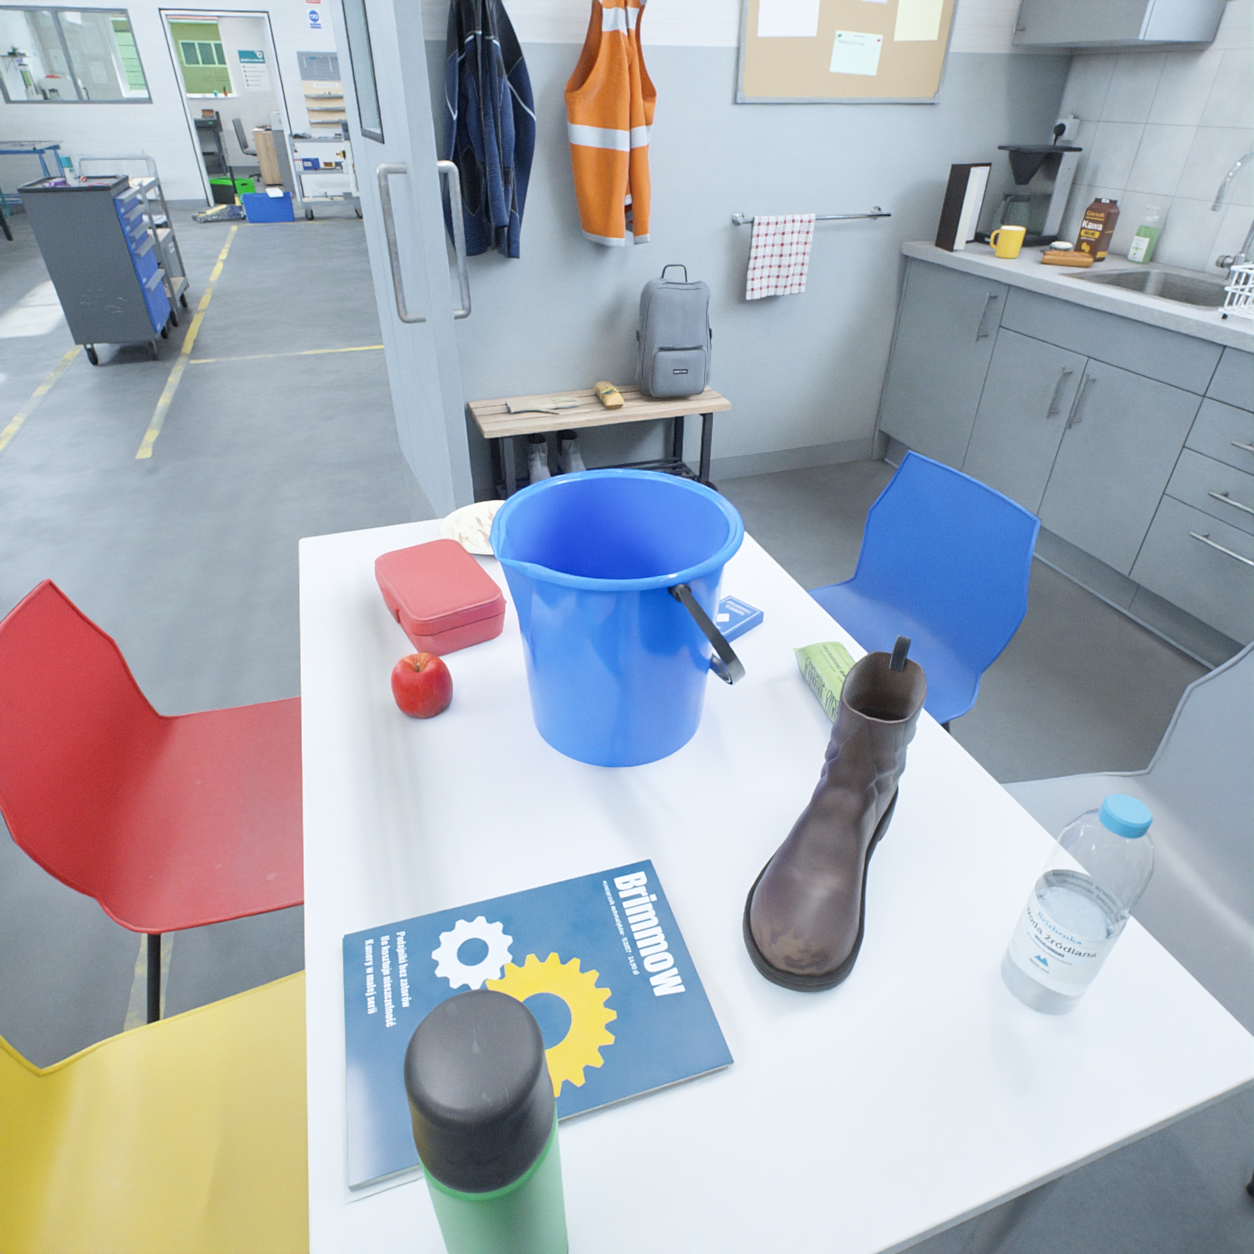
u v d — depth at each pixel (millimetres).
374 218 2221
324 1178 574
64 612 1165
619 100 2402
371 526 3011
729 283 2946
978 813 867
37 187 4142
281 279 6760
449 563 1162
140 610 2523
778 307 3062
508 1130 376
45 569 2731
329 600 1214
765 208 2842
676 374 2773
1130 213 2800
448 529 1380
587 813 863
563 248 2690
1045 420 2628
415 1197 565
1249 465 2047
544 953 712
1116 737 2061
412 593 1093
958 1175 578
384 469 3456
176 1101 883
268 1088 896
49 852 990
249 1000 963
